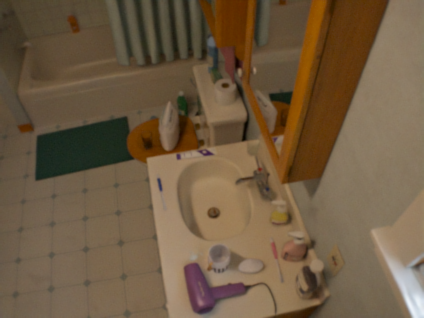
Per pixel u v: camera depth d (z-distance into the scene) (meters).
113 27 2.389
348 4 0.644
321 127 0.931
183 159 1.677
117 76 2.691
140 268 2.215
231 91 1.863
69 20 2.939
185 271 1.306
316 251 1.293
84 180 2.613
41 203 2.504
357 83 0.823
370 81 0.775
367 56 0.759
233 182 1.722
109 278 2.179
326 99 0.847
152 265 2.226
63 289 2.138
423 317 0.669
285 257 1.351
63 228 2.385
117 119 2.942
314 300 1.284
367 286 0.943
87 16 3.006
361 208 0.917
